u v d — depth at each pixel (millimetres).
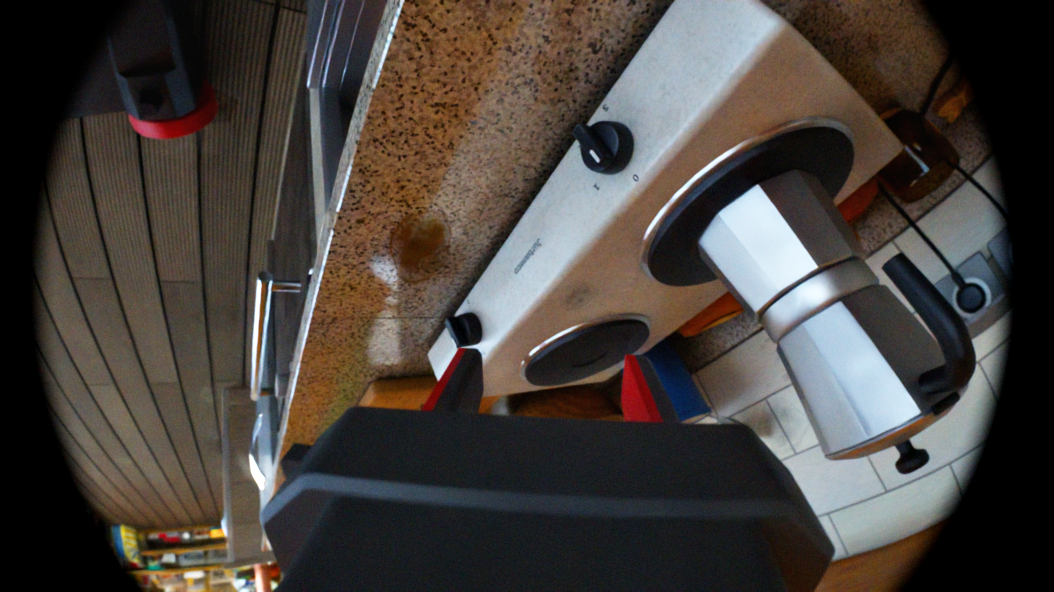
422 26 216
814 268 255
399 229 337
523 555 65
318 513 79
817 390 248
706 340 780
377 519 71
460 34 226
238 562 1758
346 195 293
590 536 68
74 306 1368
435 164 295
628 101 264
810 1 269
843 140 273
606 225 291
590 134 261
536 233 342
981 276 423
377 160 277
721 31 214
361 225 321
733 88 218
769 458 83
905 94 393
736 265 295
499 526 70
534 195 354
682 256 342
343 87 618
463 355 153
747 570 61
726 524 69
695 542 66
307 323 408
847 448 228
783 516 69
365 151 269
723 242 300
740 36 207
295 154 808
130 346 1668
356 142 262
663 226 302
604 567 63
